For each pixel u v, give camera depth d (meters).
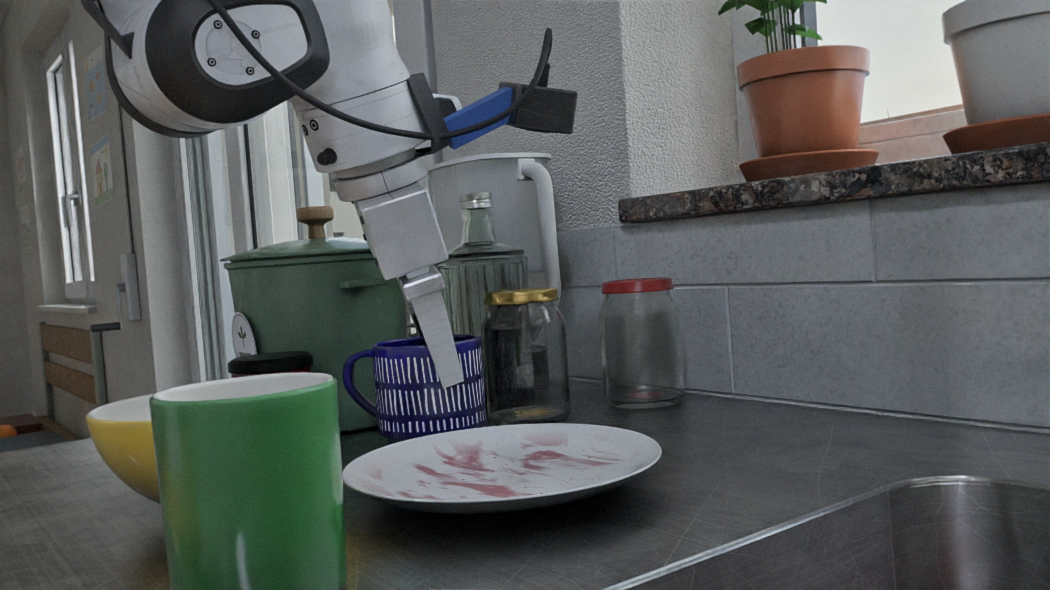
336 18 0.598
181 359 2.636
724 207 0.798
